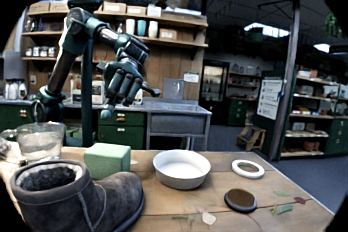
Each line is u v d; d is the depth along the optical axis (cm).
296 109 268.4
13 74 164.4
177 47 215.4
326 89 305.5
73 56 64.4
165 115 175.2
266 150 297.2
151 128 176.1
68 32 59.3
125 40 55.2
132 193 30.6
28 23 178.2
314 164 263.8
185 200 38.0
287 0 228.5
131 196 29.9
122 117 165.7
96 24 56.8
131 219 28.6
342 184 194.7
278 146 267.5
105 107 35.7
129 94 38.2
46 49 190.6
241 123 487.1
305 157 293.9
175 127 179.8
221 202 38.1
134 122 168.8
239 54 499.3
